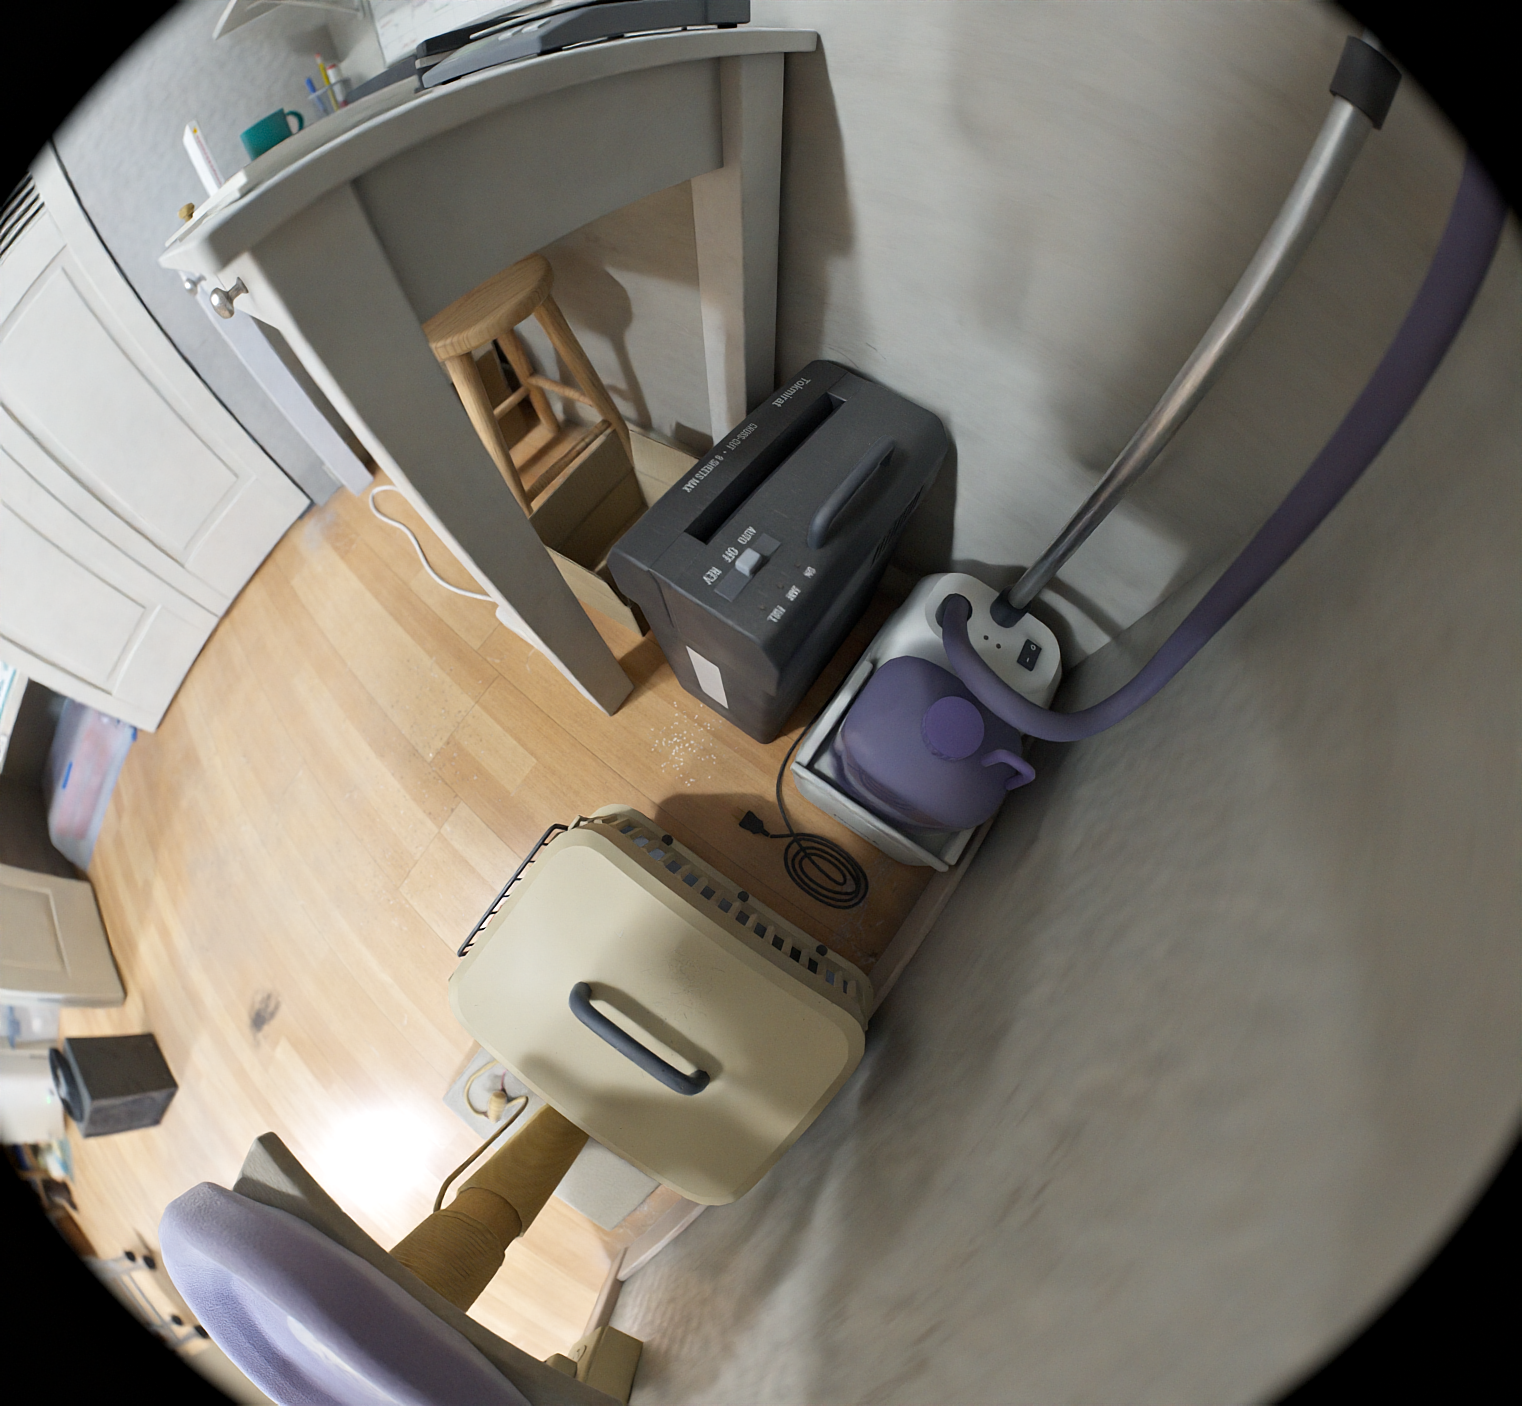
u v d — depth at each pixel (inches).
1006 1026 12.31
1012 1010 12.65
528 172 7.85
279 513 33.95
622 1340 8.92
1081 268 11.06
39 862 16.83
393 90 4.07
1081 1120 7.12
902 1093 14.25
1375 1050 2.36
